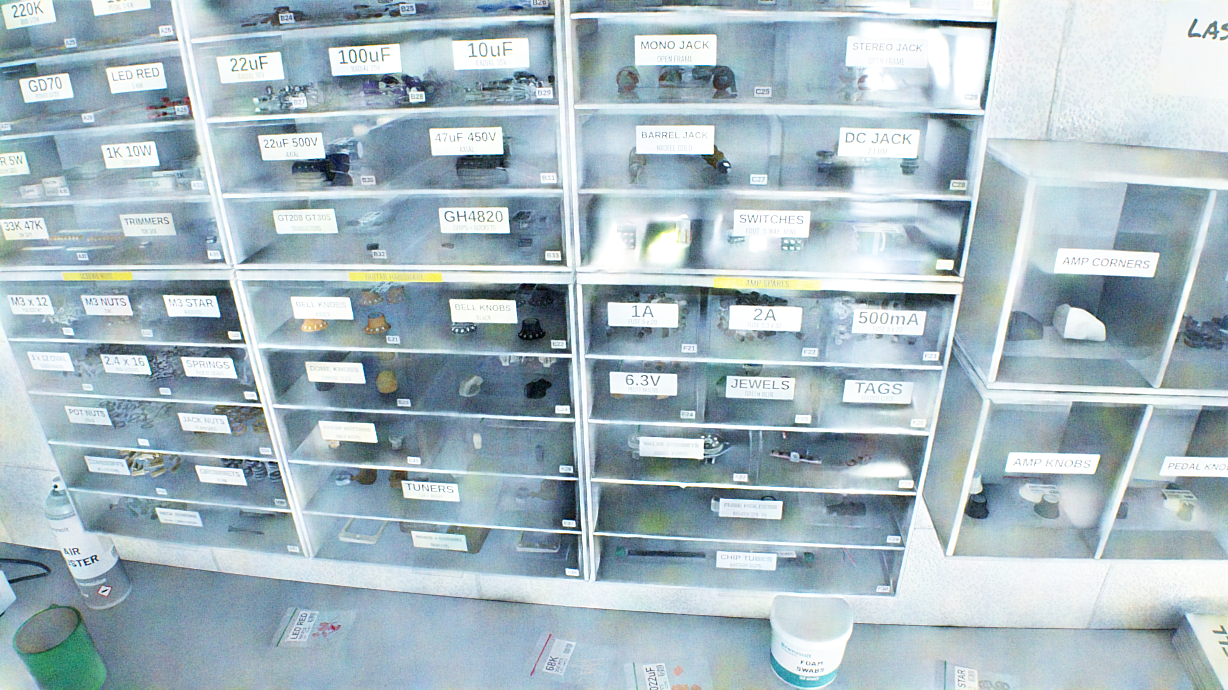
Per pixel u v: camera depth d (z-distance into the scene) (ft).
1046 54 2.013
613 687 2.778
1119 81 2.014
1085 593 2.853
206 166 1.956
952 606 2.956
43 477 3.283
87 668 2.654
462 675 2.838
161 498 2.550
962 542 2.359
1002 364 2.119
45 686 2.564
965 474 2.172
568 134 1.846
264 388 2.286
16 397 3.079
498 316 2.063
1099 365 2.098
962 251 1.828
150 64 1.846
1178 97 2.006
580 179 1.912
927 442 2.079
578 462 2.247
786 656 2.698
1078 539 2.338
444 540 2.460
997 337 1.964
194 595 3.221
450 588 3.234
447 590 3.242
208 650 2.932
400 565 2.537
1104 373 2.053
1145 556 2.242
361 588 3.274
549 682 2.804
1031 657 2.802
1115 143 2.094
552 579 2.473
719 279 1.932
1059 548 2.305
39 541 3.501
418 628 3.060
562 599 3.180
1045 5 1.955
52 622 2.717
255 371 2.242
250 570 3.356
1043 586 2.860
